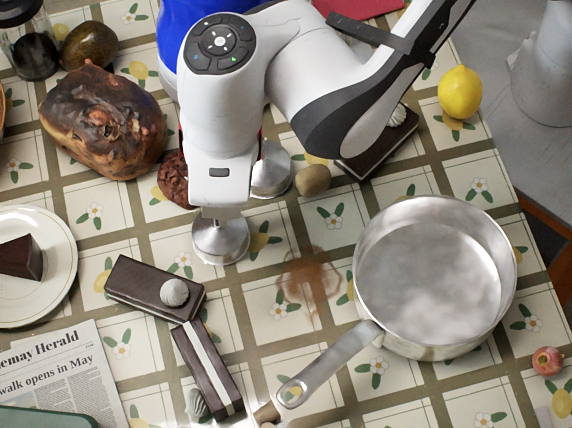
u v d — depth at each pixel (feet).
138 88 4.146
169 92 4.315
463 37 5.141
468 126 4.314
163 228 4.165
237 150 3.189
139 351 3.917
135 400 3.827
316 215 4.153
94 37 4.321
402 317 3.915
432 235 4.067
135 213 4.203
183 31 3.944
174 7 3.842
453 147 4.278
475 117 4.334
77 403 3.811
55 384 3.849
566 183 4.729
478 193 4.165
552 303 3.927
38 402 3.819
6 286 4.051
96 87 4.123
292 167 4.261
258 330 3.935
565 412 3.725
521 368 3.820
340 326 3.934
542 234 5.592
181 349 3.736
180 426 3.780
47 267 4.082
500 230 3.807
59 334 3.943
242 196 3.193
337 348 3.530
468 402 3.763
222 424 3.770
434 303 3.935
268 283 4.024
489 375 3.814
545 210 4.693
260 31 2.913
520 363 3.829
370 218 4.142
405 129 4.167
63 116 4.081
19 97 4.493
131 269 3.932
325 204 4.174
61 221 4.123
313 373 3.466
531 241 4.054
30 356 3.906
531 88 4.782
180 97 3.030
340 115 2.906
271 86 3.068
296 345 3.907
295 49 3.000
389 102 2.974
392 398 3.792
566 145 4.823
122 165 4.098
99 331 3.963
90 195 4.245
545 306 3.923
